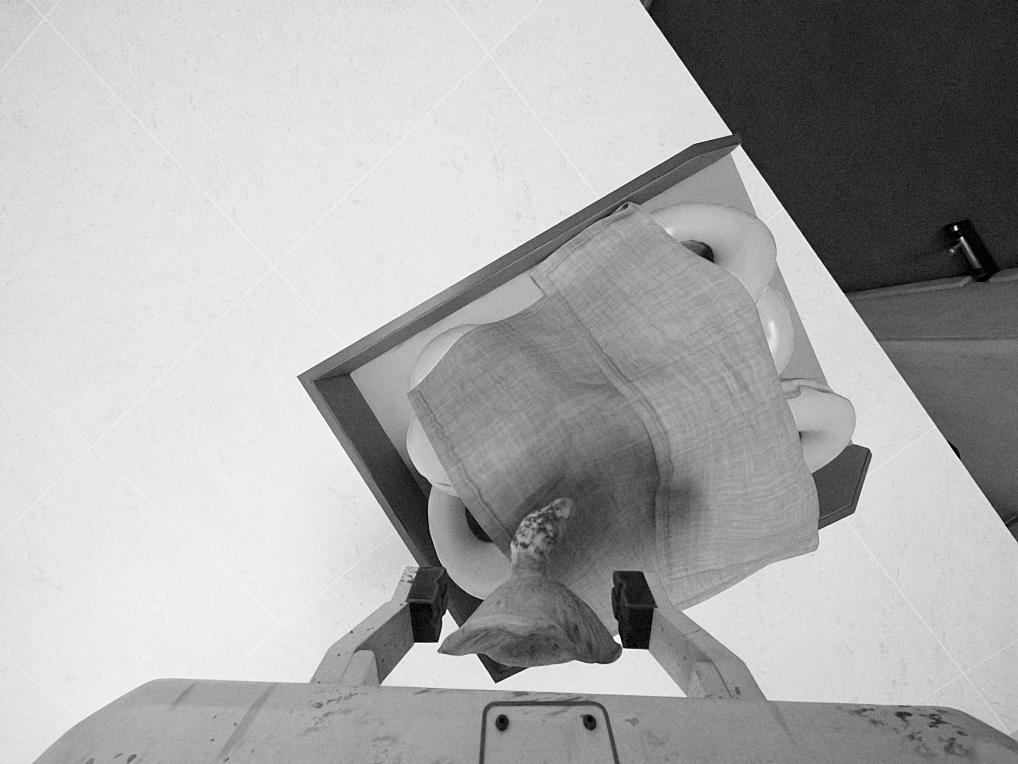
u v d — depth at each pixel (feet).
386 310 1.089
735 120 3.212
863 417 1.131
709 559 0.764
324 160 1.025
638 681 1.285
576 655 0.319
